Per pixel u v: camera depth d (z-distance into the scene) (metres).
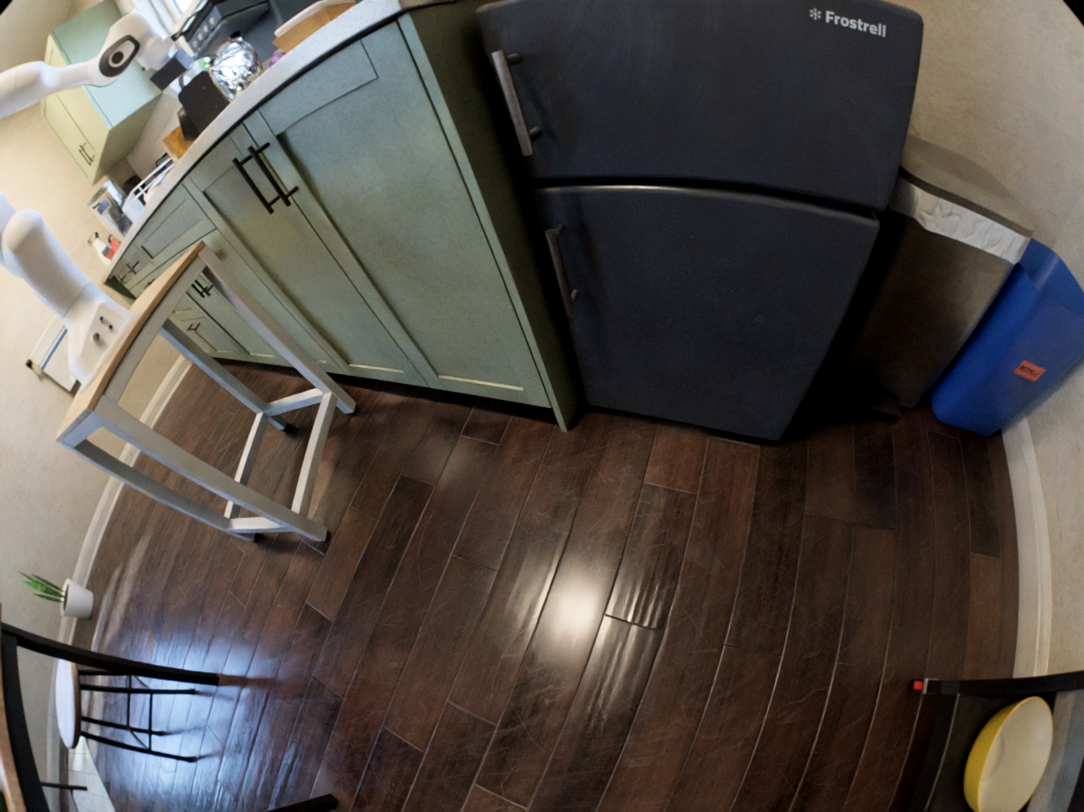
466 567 0.847
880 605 0.562
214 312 1.096
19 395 0.833
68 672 0.430
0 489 0.729
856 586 0.601
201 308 1.092
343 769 0.646
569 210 0.478
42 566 0.986
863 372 0.699
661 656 0.657
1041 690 0.134
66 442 0.447
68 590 1.047
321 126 0.374
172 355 1.819
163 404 1.814
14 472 0.830
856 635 0.554
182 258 0.584
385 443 1.094
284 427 1.237
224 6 0.251
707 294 0.518
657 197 0.413
